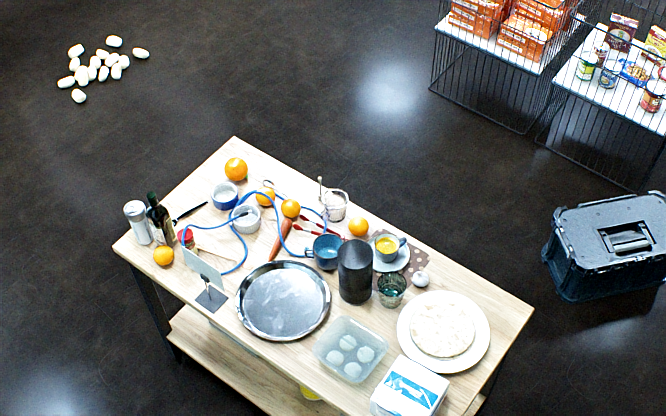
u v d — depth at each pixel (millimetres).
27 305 3077
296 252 2234
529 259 3163
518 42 3285
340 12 4207
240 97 3795
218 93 3818
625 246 2864
